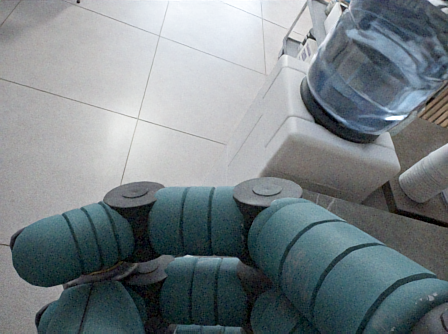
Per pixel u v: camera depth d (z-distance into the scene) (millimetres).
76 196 1513
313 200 748
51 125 1665
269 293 138
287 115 803
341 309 88
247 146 1008
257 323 138
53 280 123
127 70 2082
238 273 150
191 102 2141
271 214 124
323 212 121
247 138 1028
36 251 119
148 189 148
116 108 1882
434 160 843
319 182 882
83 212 134
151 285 148
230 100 2299
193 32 2584
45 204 1441
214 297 147
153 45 2314
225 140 2067
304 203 126
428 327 74
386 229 786
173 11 2640
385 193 914
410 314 78
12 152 1513
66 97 1794
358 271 91
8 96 1664
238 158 1059
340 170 842
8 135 1551
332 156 802
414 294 80
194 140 1970
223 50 2603
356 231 109
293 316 126
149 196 142
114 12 2352
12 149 1521
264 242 119
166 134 1915
